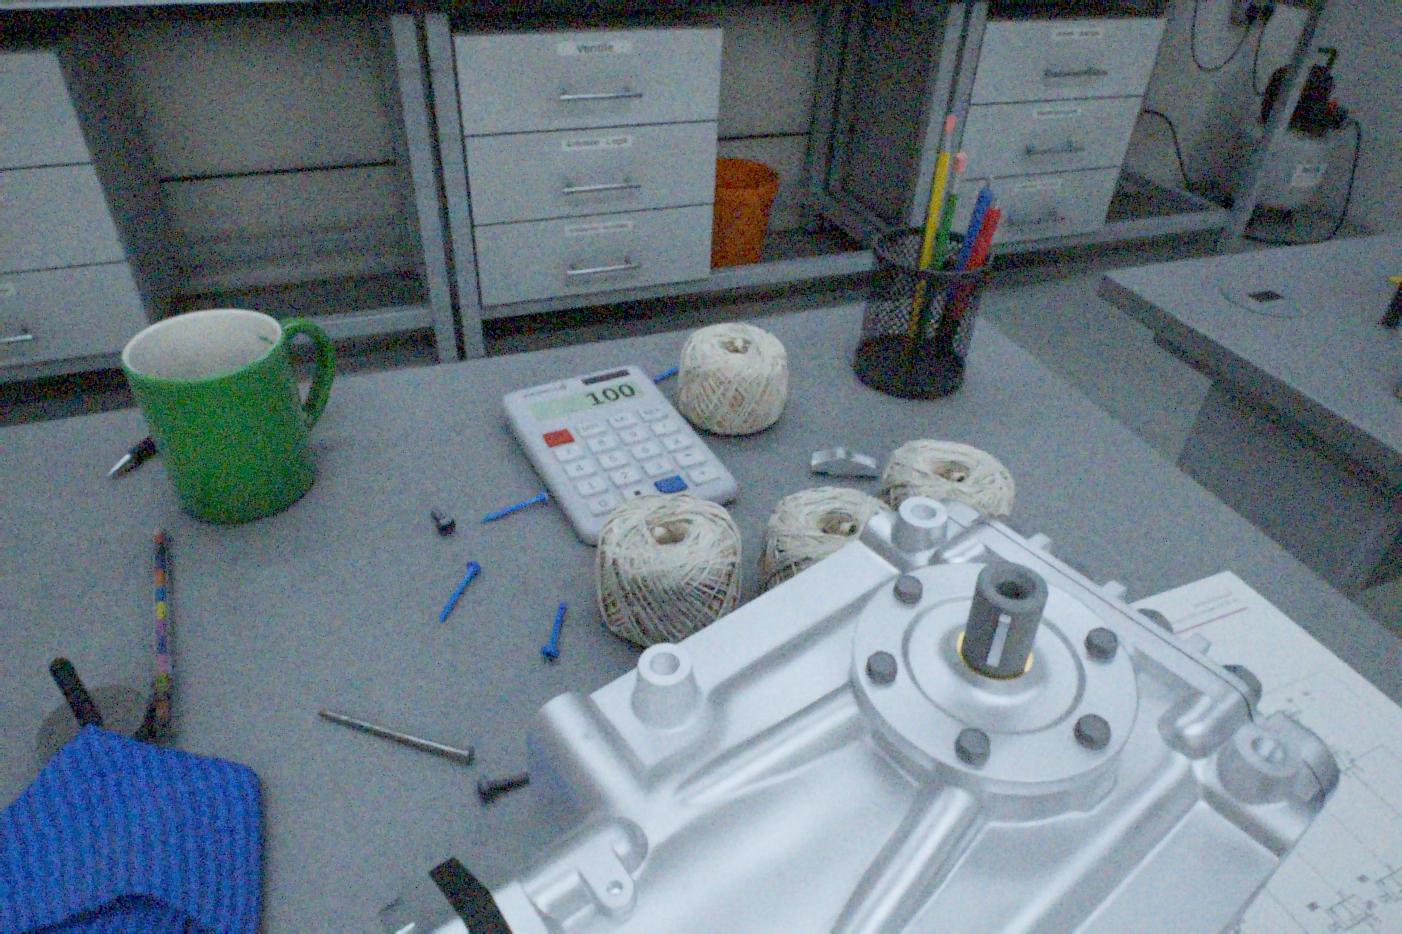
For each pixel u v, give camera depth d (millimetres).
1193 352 760
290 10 1497
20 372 1742
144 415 463
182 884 308
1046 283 2575
